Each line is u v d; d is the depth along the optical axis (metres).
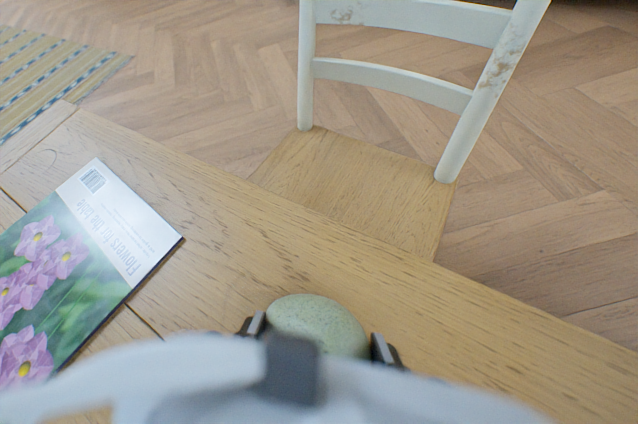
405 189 0.616
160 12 2.622
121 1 3.021
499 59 0.430
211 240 0.320
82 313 0.295
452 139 0.547
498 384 0.204
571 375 0.199
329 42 1.773
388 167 0.657
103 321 0.288
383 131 1.279
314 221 0.307
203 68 1.905
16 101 2.183
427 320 0.235
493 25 0.423
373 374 0.063
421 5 0.474
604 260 0.833
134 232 0.341
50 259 0.344
